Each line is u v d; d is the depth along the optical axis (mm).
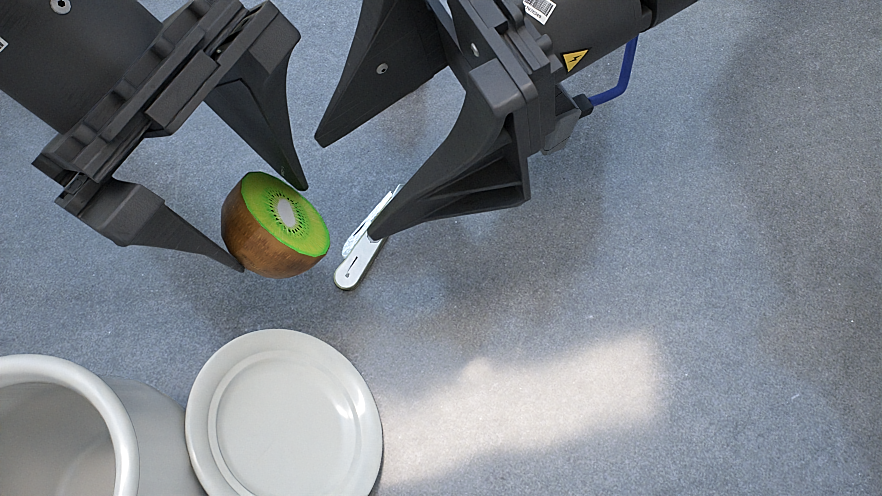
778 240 442
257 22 240
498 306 424
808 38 502
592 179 457
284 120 303
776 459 390
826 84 487
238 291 426
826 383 407
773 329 419
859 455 392
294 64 491
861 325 421
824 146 468
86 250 436
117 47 236
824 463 390
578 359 411
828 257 437
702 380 407
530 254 437
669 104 480
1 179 454
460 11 259
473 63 292
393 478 385
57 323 418
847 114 478
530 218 446
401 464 388
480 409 400
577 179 457
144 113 227
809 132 472
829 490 384
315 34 501
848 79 489
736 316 422
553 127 316
